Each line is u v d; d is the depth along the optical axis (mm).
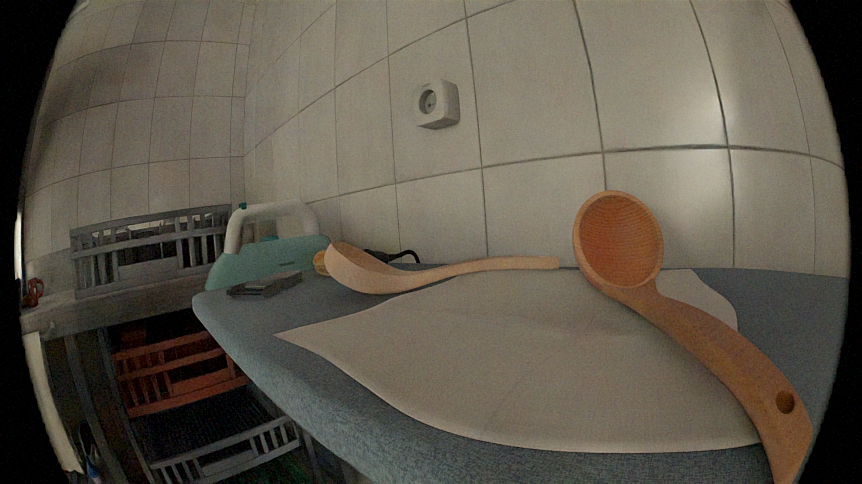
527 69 453
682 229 338
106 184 705
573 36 396
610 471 74
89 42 411
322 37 787
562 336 184
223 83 1119
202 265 625
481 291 320
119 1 494
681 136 321
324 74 789
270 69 1024
